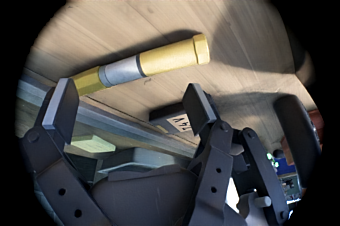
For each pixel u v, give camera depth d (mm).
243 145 80
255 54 113
